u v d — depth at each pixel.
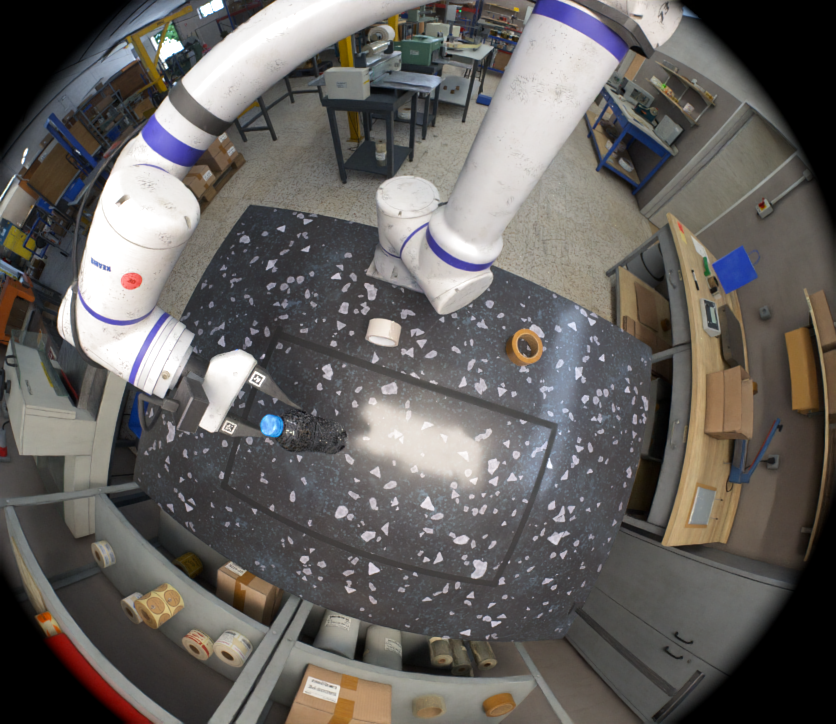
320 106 2.266
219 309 0.775
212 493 0.641
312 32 0.104
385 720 0.239
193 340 0.748
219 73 0.101
